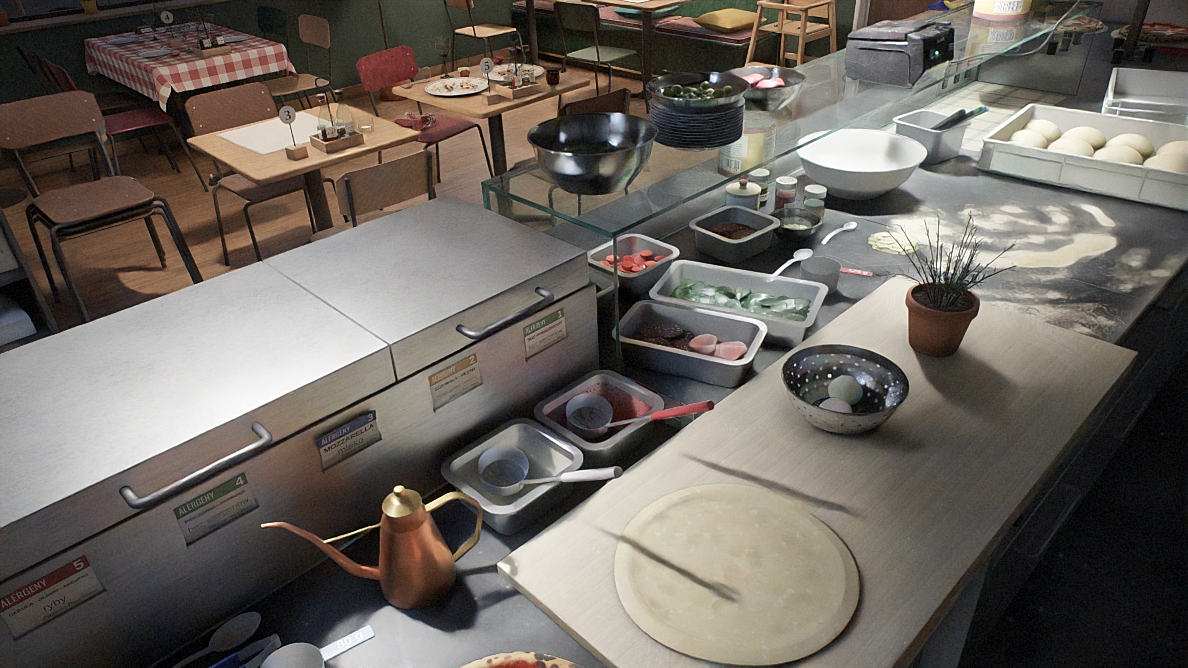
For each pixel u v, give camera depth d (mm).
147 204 3455
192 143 3296
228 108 3776
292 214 4544
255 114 3859
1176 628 2041
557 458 1230
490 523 1152
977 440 1252
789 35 6009
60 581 872
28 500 847
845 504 1146
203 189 4930
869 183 2013
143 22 5361
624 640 969
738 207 1941
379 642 1005
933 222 1972
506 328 1221
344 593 1073
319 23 5202
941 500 1146
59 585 873
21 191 4968
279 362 1051
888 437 1266
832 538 1079
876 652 942
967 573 1045
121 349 1095
